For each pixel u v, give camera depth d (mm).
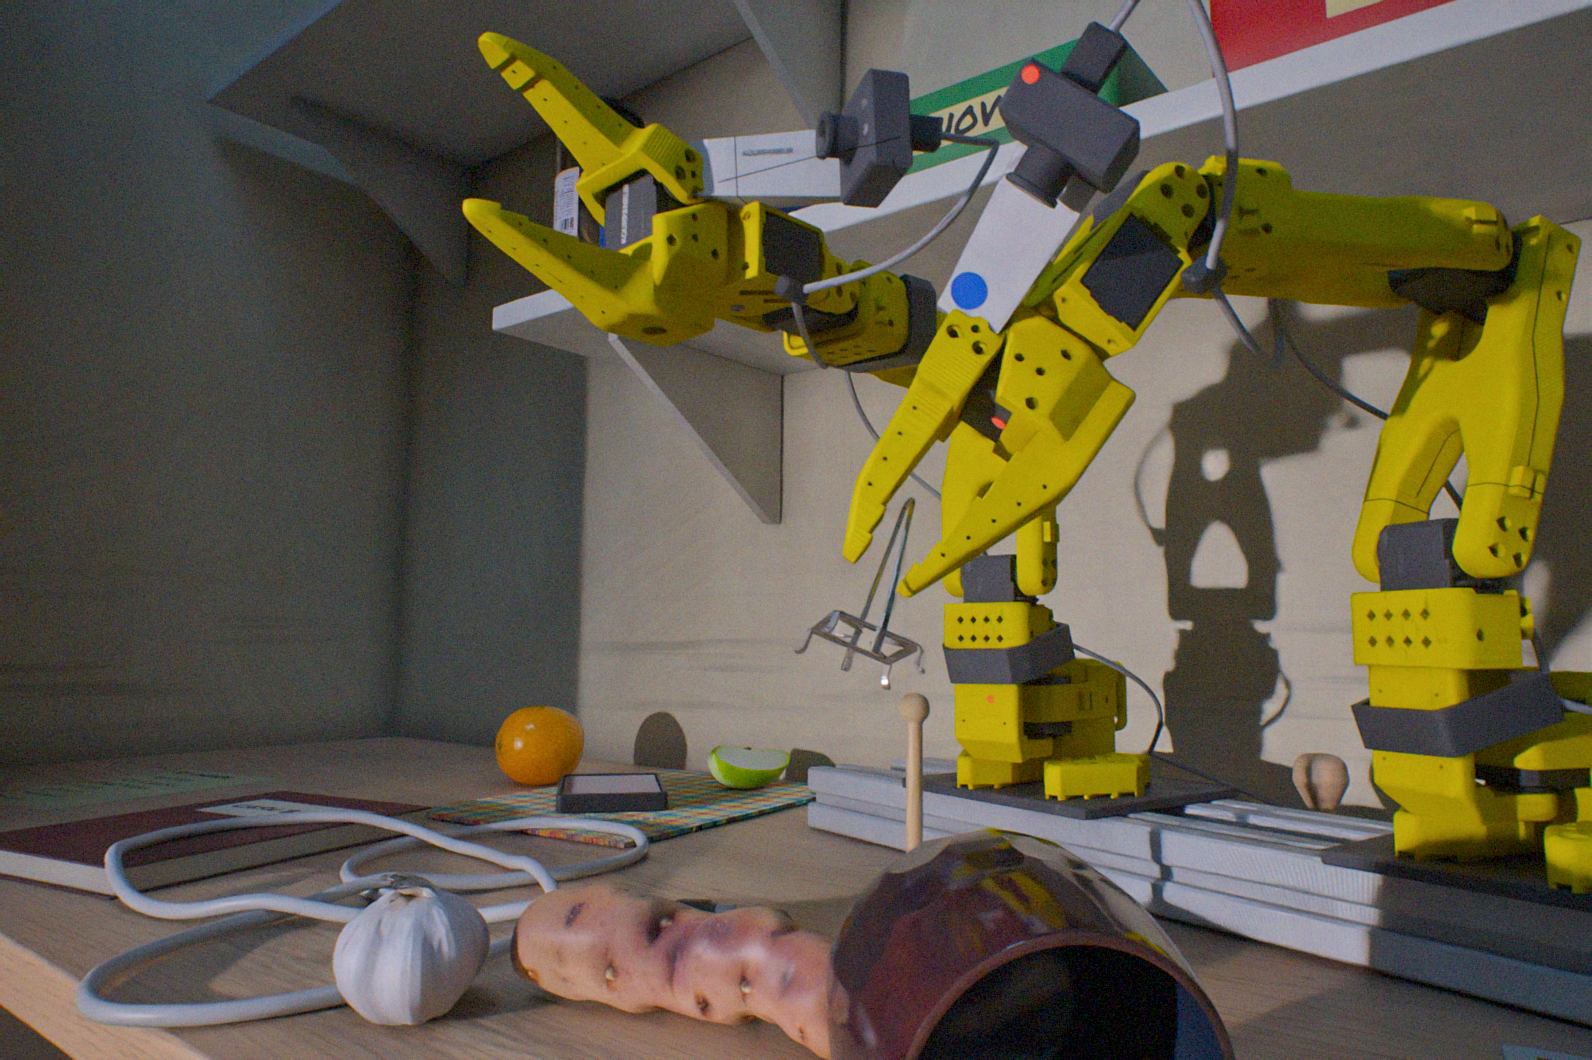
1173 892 483
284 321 1279
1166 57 781
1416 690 379
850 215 625
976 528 334
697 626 1032
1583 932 356
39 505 1067
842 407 943
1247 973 412
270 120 1233
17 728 1041
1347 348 685
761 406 963
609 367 1151
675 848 646
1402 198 372
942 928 217
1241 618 712
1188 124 501
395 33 1053
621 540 1114
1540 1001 364
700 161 395
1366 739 396
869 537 335
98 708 1097
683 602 1047
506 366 1273
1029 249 322
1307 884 433
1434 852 398
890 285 473
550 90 370
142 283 1156
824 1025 314
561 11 1014
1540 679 363
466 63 1107
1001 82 576
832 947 256
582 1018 359
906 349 480
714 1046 336
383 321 1383
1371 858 404
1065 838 535
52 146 1097
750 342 878
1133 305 331
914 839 399
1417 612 377
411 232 1283
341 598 1313
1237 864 459
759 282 403
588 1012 365
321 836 624
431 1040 339
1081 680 598
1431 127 502
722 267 397
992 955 204
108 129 1139
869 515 336
